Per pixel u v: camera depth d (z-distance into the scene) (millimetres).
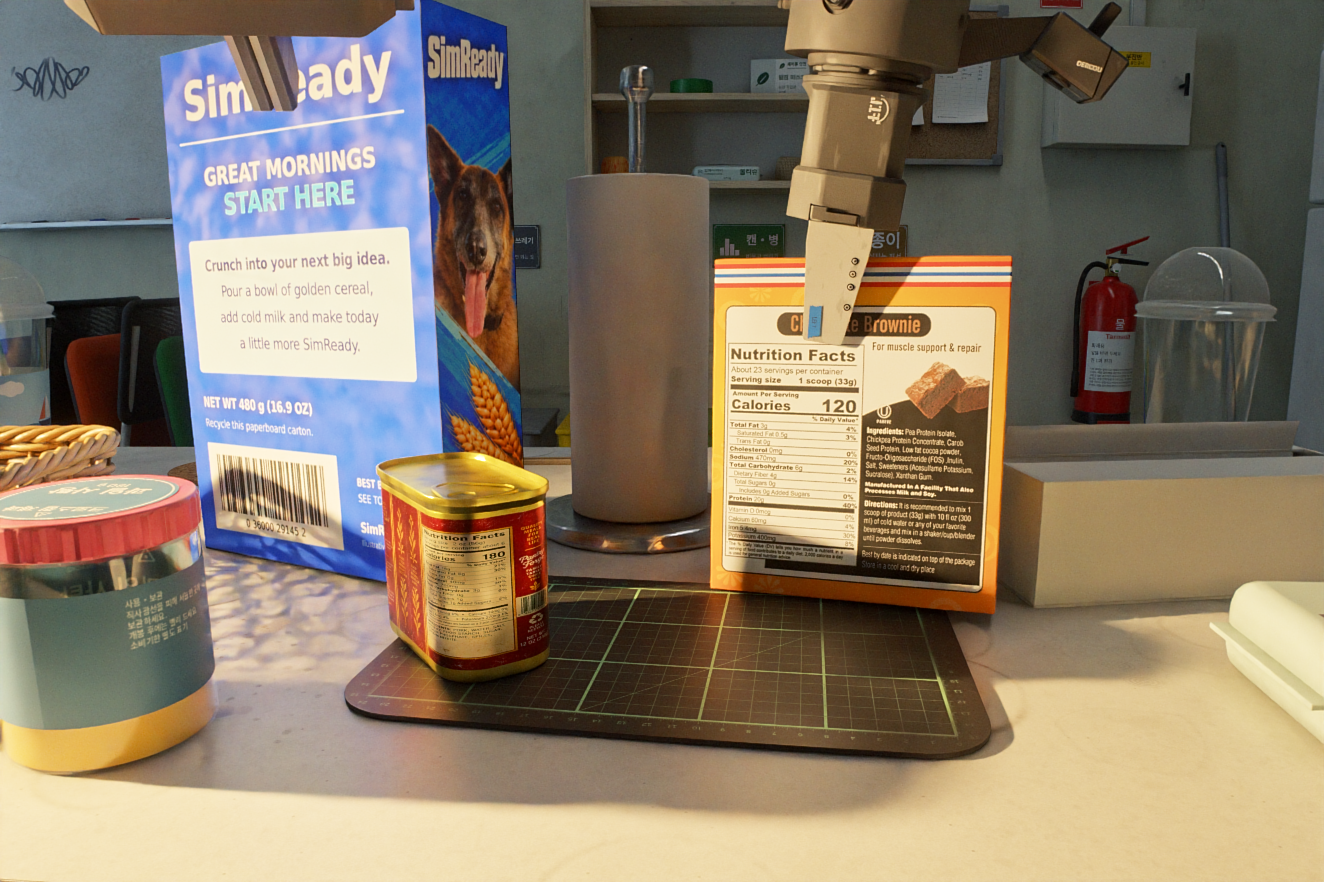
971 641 452
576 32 2475
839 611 485
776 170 2464
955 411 464
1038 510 487
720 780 330
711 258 2580
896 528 480
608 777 332
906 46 425
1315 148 2106
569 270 616
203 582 364
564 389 2655
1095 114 2375
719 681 403
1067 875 273
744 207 2553
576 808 312
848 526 488
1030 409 2642
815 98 441
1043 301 2585
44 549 309
